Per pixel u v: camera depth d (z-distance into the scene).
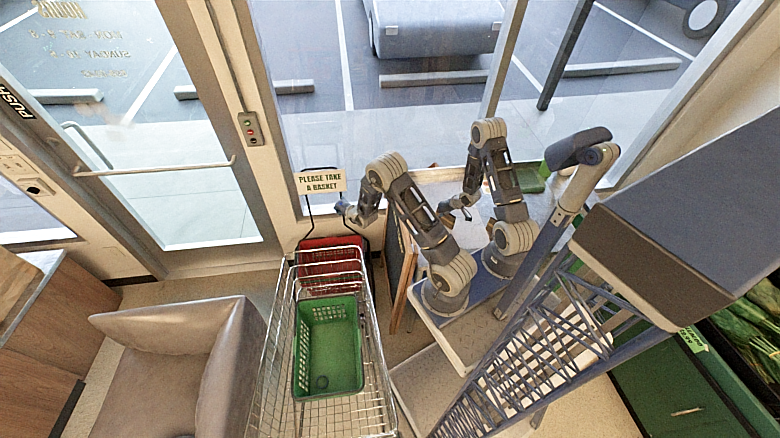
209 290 2.386
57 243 2.040
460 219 1.715
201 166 1.720
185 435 1.349
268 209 2.026
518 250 1.061
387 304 2.331
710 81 1.765
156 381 1.538
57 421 1.815
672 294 0.299
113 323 1.513
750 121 0.425
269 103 1.540
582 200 0.662
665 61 4.913
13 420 1.600
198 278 2.450
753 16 1.563
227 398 1.299
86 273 2.060
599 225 0.336
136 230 2.105
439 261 0.949
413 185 0.970
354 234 2.199
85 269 2.218
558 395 0.505
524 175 1.939
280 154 1.764
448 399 1.779
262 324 1.771
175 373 1.564
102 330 1.529
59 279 1.886
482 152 1.131
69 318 1.929
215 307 1.553
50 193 1.695
